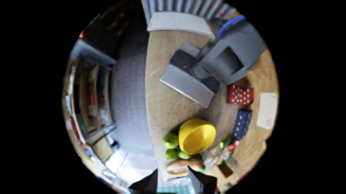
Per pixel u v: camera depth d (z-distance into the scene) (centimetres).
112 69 94.6
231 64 6.1
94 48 29.8
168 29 19.0
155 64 19.8
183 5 14.6
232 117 23.6
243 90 19.2
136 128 106.9
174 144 15.8
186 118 21.4
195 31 18.9
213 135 17.1
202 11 17.0
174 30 19.5
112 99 100.6
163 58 19.9
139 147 108.9
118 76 99.8
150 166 113.8
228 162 22.9
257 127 11.5
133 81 103.2
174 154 17.1
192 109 21.4
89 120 54.2
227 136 23.5
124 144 105.9
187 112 21.3
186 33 20.0
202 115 21.8
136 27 93.4
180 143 15.8
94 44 27.4
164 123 20.9
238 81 23.1
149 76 19.9
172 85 19.7
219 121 22.7
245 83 24.0
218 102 22.2
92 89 54.8
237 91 20.5
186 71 18.8
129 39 95.4
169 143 15.6
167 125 21.0
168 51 19.9
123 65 99.5
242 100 20.3
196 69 15.9
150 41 19.1
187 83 20.0
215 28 20.9
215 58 6.8
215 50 5.8
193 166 18.1
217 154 24.6
